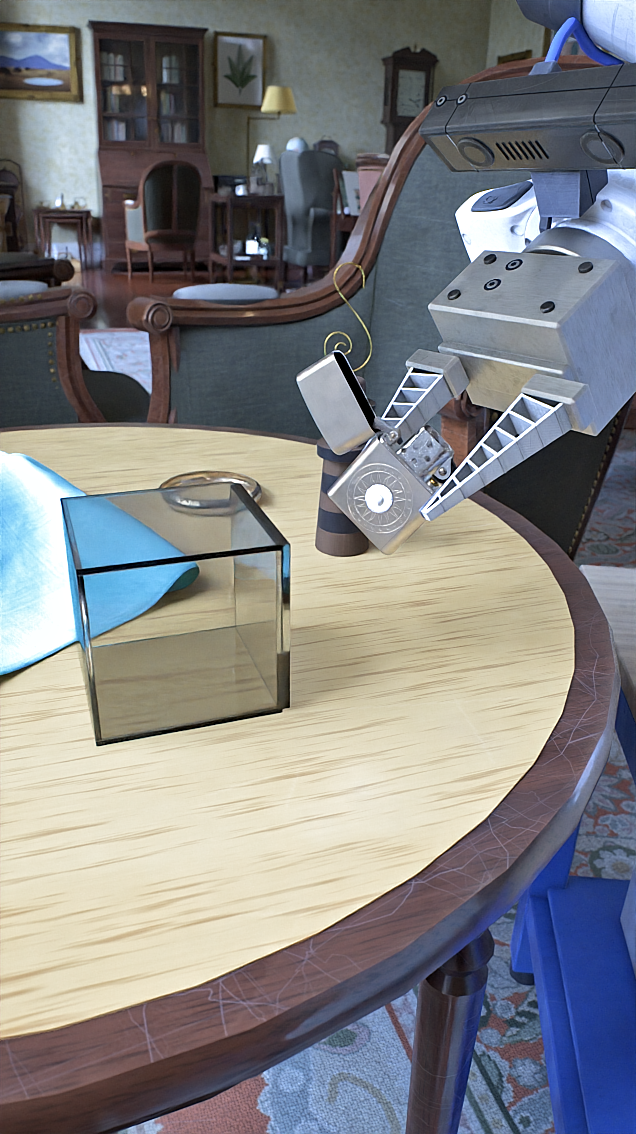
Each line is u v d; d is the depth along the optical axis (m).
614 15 0.339
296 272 8.341
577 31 0.358
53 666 0.379
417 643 0.404
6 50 7.245
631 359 0.363
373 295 1.328
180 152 7.800
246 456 0.669
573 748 0.331
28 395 1.298
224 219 8.001
